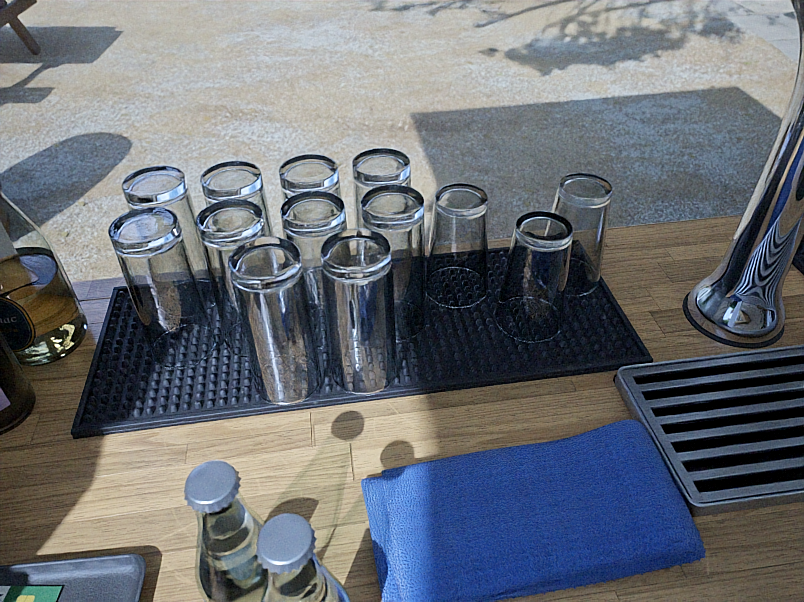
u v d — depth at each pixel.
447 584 0.452
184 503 0.525
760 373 0.601
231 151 3.801
